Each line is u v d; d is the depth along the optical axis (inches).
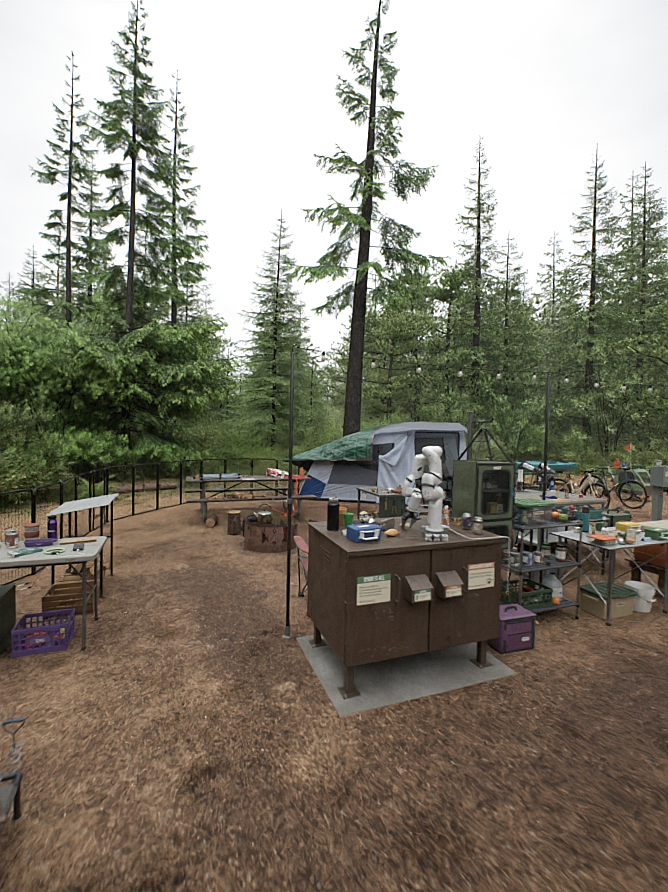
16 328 379.97
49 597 141.78
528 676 113.84
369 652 102.73
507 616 126.72
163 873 60.78
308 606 129.56
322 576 117.30
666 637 137.59
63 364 403.43
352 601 100.59
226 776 78.62
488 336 785.59
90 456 406.68
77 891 57.95
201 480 301.97
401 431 392.73
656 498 318.39
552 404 843.14
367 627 102.29
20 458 333.04
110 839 65.68
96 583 140.17
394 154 556.56
